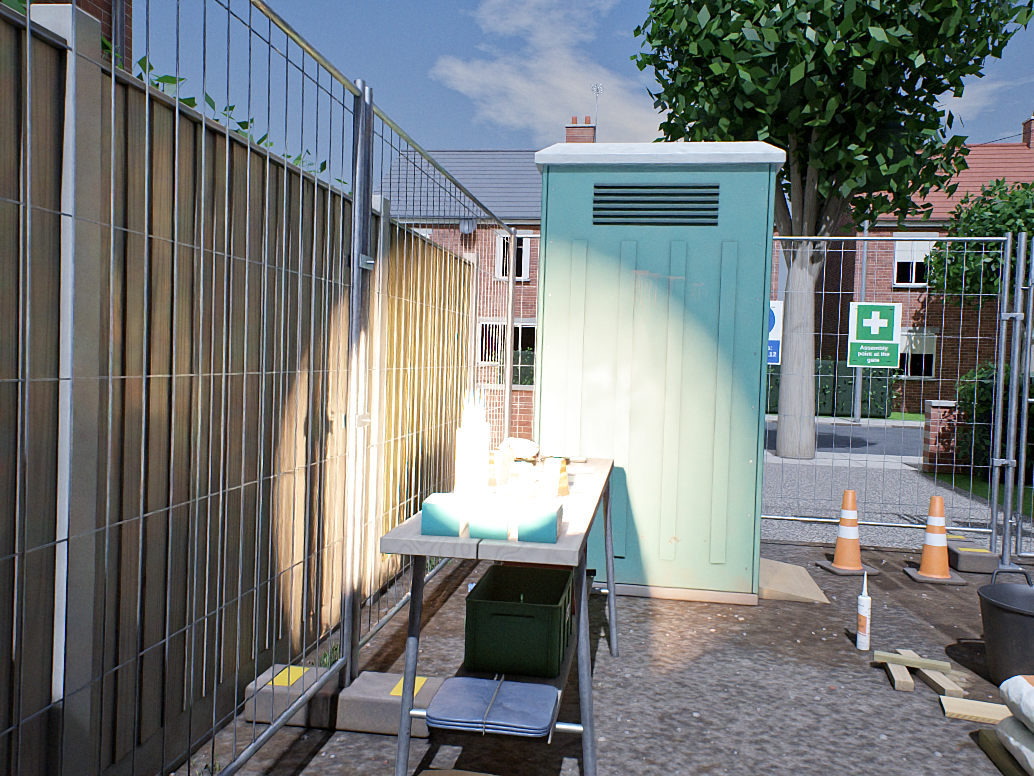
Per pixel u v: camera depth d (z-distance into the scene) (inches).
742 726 112.33
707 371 167.48
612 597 136.13
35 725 74.18
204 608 101.15
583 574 85.30
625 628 150.87
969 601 177.48
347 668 108.83
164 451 91.43
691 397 168.07
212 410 100.44
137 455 86.61
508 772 97.81
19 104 69.62
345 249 141.36
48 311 73.52
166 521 92.48
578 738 107.00
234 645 108.86
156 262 88.40
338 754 100.95
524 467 98.38
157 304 88.86
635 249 168.40
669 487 168.71
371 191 112.78
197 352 96.80
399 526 83.46
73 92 55.56
